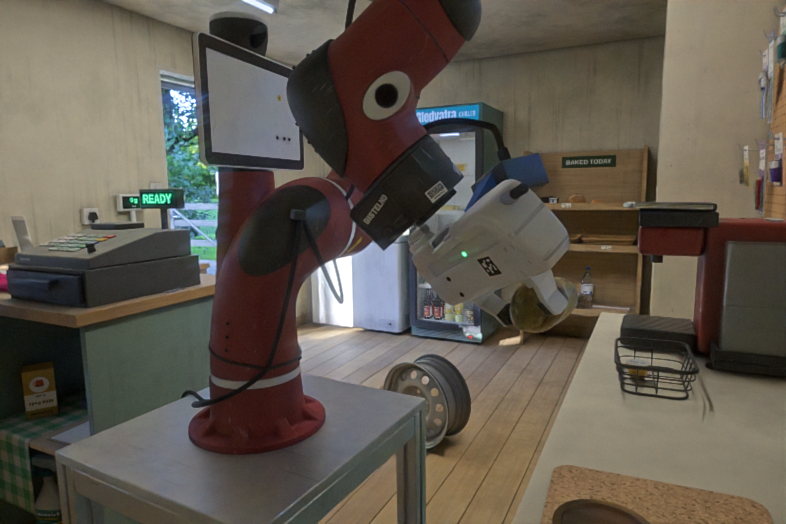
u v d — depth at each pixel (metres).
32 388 1.675
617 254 4.074
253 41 0.791
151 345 1.536
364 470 0.753
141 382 1.512
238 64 0.706
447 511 1.997
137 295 1.515
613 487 0.554
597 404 0.775
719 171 1.780
